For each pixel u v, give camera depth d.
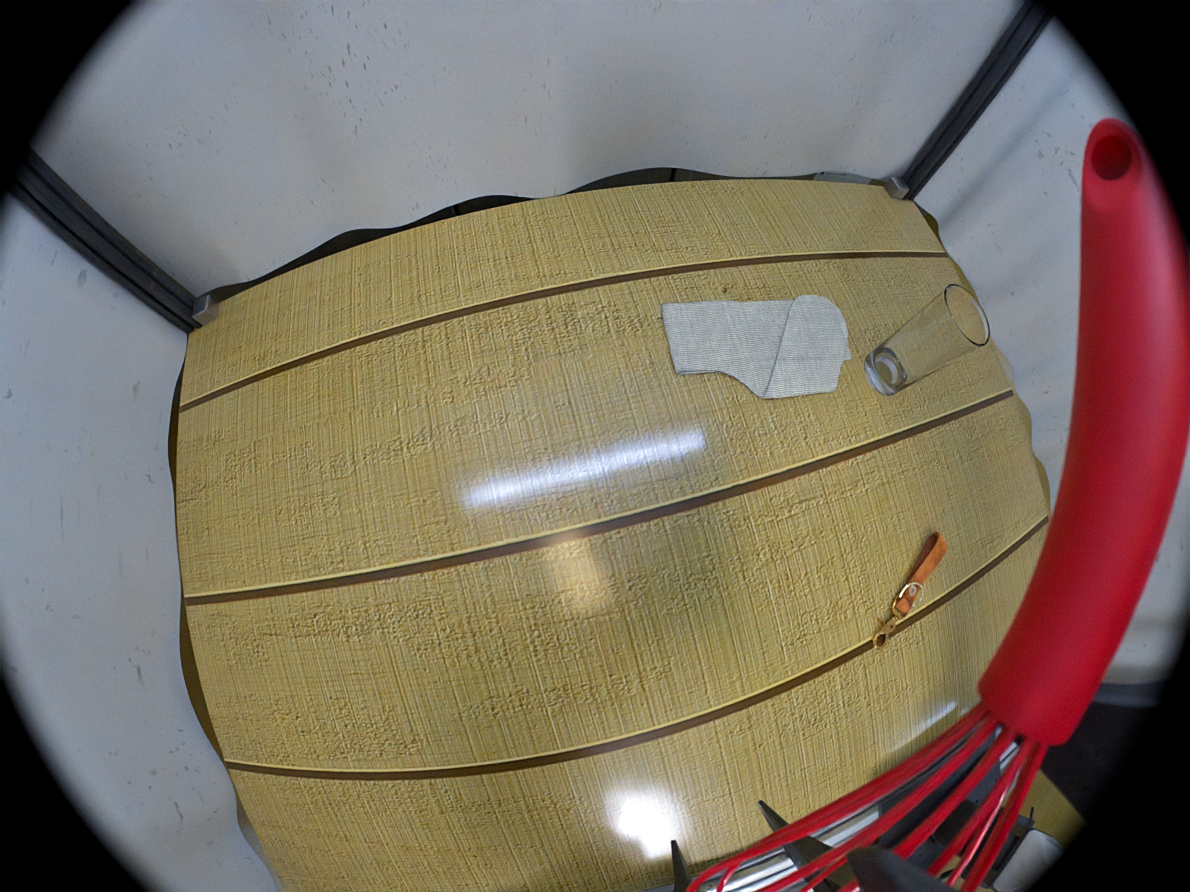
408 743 0.311
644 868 0.280
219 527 0.354
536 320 0.423
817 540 0.372
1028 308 0.370
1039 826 0.732
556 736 0.321
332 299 0.427
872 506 0.382
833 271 0.458
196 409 0.388
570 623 0.349
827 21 0.254
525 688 0.332
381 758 0.305
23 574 0.123
